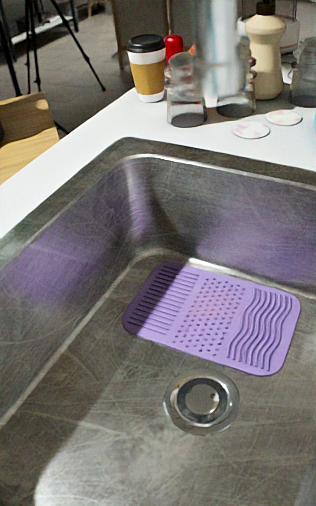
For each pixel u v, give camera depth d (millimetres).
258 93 693
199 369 529
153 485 429
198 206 611
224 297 610
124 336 580
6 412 502
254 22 631
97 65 3720
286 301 593
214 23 203
